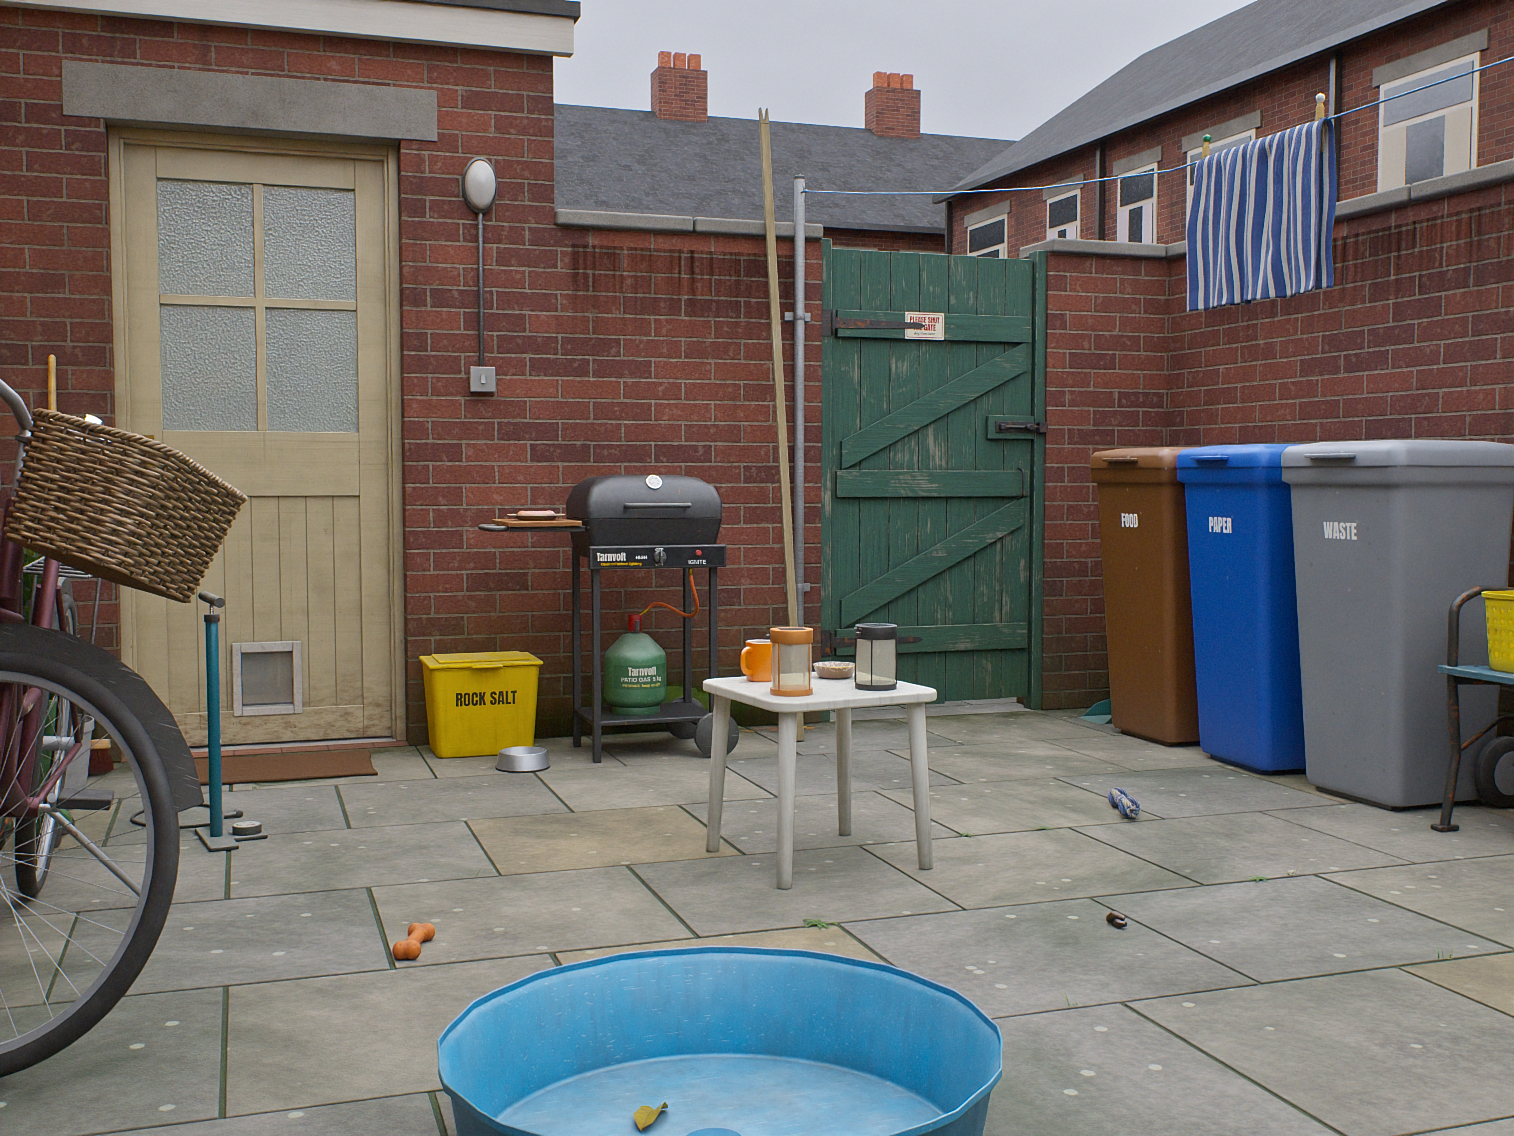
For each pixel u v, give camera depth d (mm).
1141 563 5212
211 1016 2595
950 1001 2223
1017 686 5999
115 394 4942
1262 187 3026
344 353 5230
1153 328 6065
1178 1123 2167
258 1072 2353
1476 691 4206
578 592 5143
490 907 3252
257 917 3180
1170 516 5063
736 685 3623
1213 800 4330
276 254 5140
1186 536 5087
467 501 5222
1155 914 3203
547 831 3950
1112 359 6013
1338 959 2904
